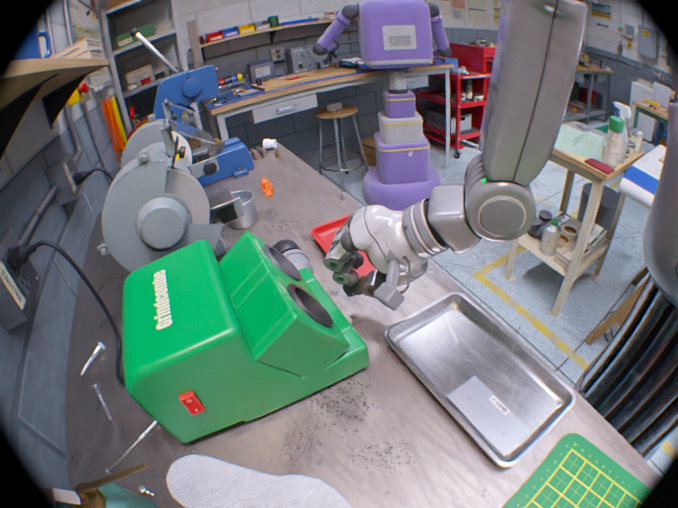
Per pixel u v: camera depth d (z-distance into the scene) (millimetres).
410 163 2213
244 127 2526
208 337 274
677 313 335
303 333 318
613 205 1662
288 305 315
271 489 292
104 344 469
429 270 539
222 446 337
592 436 278
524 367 373
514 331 1467
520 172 261
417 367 401
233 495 285
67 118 736
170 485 288
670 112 286
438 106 3294
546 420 311
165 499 275
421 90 3097
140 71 1742
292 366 336
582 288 1595
